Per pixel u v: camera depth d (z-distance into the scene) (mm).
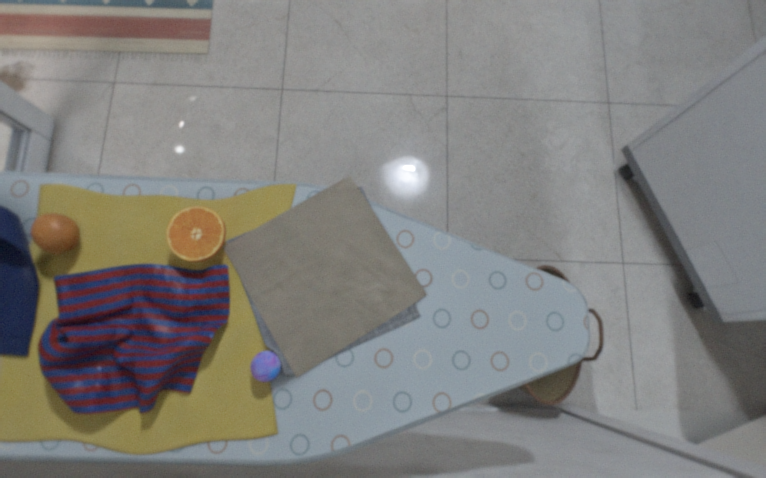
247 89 1578
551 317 576
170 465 651
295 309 566
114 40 1598
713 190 1183
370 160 1534
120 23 1614
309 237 587
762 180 1044
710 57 1666
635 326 1439
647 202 1533
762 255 1115
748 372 1419
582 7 1696
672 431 1373
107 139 1521
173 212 589
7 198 587
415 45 1637
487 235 1490
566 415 1237
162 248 579
